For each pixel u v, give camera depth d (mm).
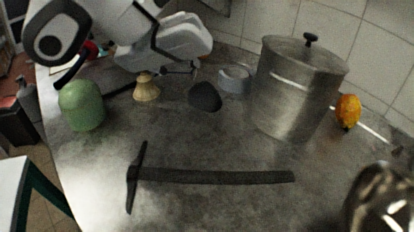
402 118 342
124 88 535
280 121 363
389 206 208
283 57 295
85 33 199
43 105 457
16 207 199
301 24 487
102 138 376
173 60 328
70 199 259
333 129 428
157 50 288
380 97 385
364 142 389
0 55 2346
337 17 393
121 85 515
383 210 213
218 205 278
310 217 252
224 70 562
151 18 237
